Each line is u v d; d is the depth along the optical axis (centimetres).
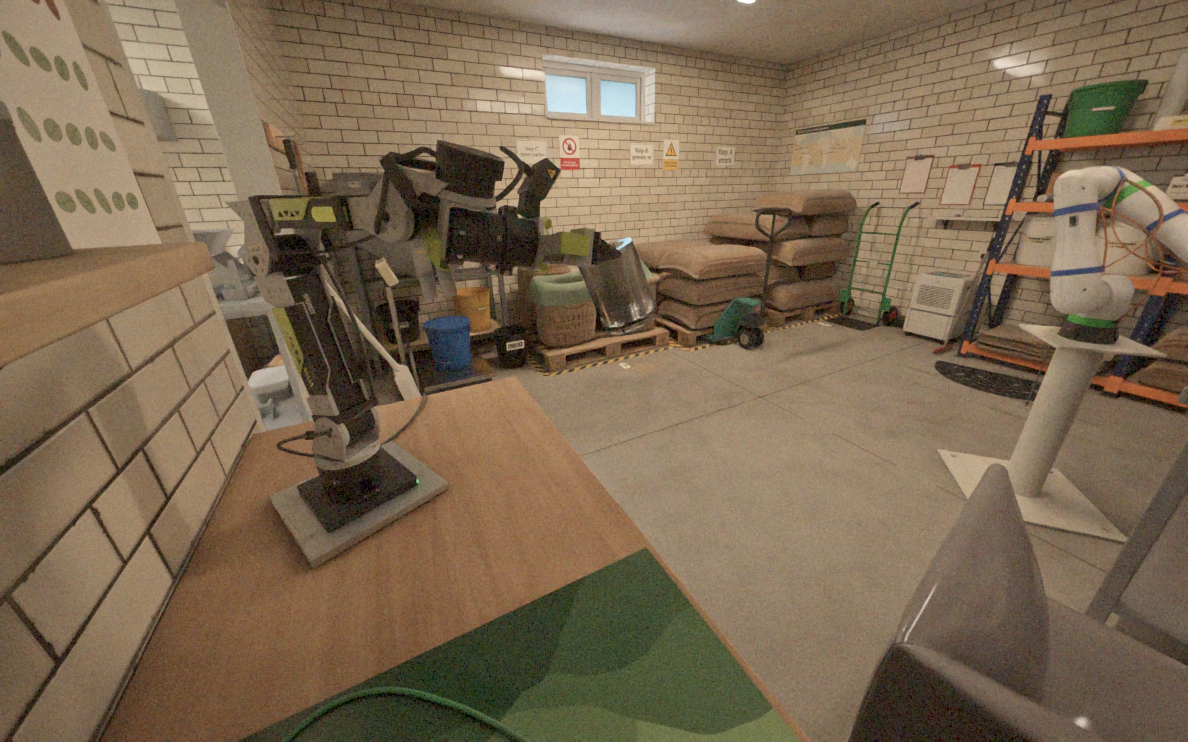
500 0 300.2
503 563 56.9
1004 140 330.7
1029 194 324.0
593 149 401.5
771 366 331.7
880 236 425.9
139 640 47.3
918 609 65.2
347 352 61.7
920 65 369.6
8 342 15.7
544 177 45.8
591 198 416.4
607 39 375.6
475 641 46.7
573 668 43.8
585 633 47.3
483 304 357.9
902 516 178.6
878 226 425.8
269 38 231.1
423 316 376.0
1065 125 296.7
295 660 45.6
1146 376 257.2
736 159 486.2
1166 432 232.7
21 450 38.2
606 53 379.0
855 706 113.8
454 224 41.1
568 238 40.9
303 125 296.1
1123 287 149.7
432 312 378.6
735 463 215.7
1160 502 107.7
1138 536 112.3
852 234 450.6
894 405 268.4
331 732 39.1
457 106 337.0
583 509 66.2
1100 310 151.4
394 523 64.3
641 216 450.1
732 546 165.7
